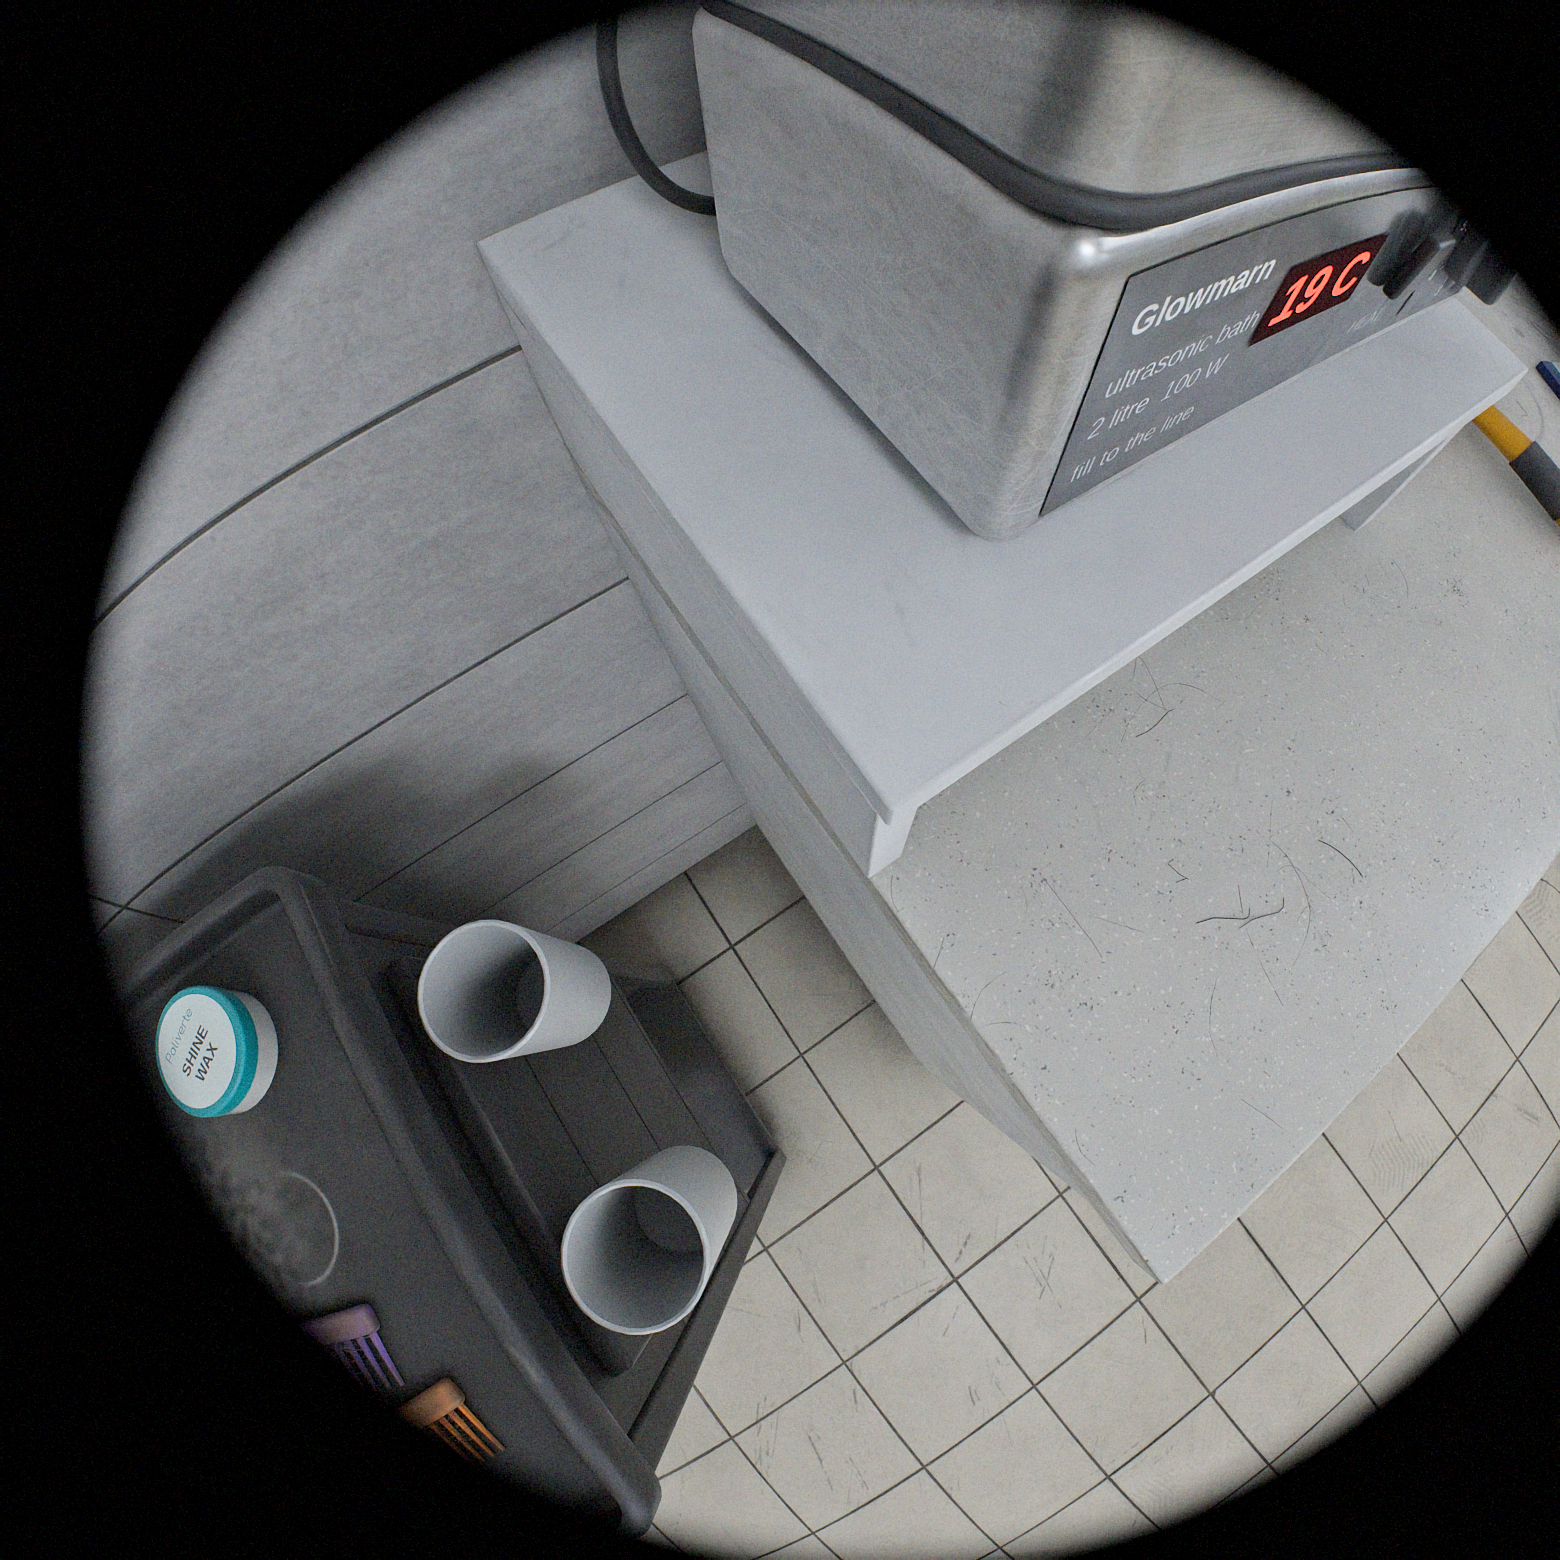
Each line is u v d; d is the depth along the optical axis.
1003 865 0.301
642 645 0.580
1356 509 0.362
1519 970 1.174
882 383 0.182
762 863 1.179
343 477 0.306
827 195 0.151
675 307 0.232
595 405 0.216
